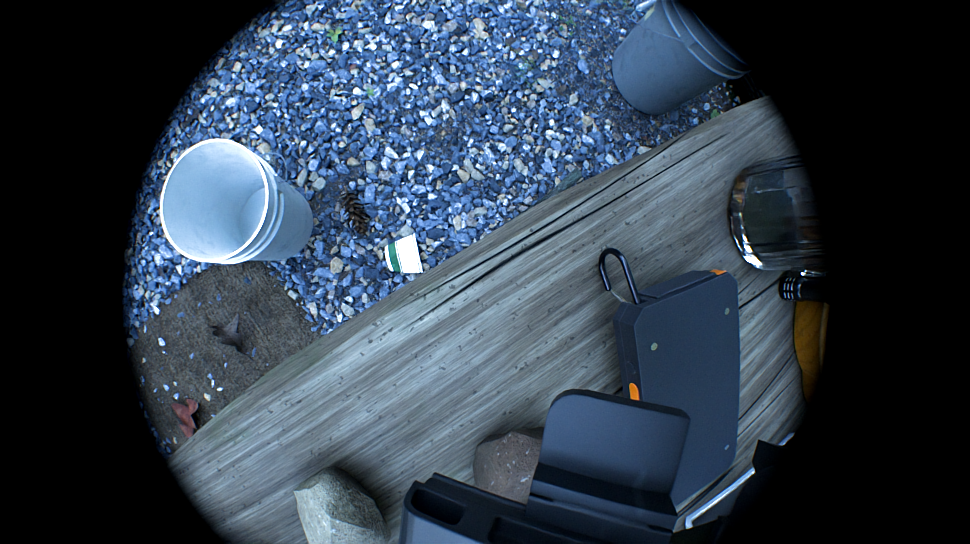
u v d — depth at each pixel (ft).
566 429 0.216
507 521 0.192
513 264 0.573
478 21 2.612
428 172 2.657
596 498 0.184
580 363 0.607
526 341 0.586
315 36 2.426
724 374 0.566
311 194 2.494
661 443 0.194
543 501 0.194
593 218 0.594
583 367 0.608
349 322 0.566
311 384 0.528
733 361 0.568
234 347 2.448
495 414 0.585
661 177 0.614
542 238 0.579
